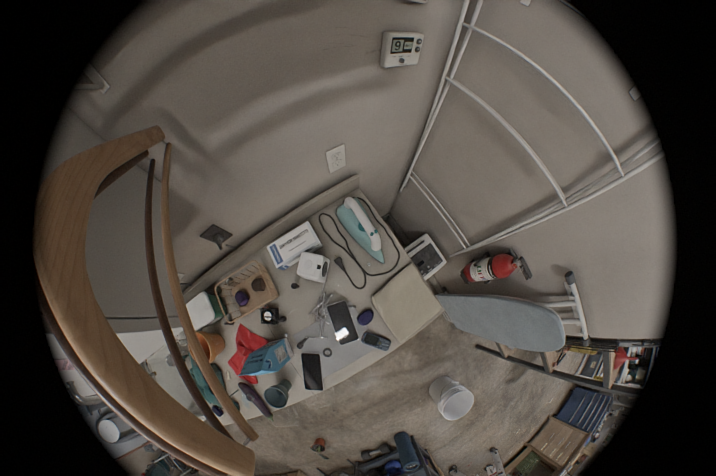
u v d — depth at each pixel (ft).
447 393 3.439
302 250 2.095
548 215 1.127
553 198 1.102
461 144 1.879
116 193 0.376
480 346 4.383
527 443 2.716
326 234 2.397
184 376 0.302
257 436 0.284
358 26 0.659
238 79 0.653
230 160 1.122
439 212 2.887
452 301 3.570
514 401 3.799
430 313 2.098
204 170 1.018
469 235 2.717
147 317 0.403
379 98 1.403
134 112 0.330
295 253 2.085
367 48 0.855
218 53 0.440
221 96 0.676
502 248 2.133
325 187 2.318
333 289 2.217
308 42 0.660
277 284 2.223
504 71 0.814
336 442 3.744
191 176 0.967
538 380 3.915
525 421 3.347
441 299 4.110
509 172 1.482
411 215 4.224
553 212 1.061
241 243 2.164
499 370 4.282
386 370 4.501
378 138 1.991
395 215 5.048
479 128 1.504
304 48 0.689
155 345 0.493
